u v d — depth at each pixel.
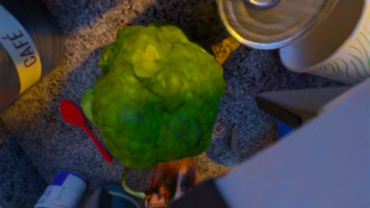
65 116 0.307
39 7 0.209
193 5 0.204
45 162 0.414
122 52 0.133
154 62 0.135
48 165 0.420
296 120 0.078
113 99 0.122
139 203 0.450
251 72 0.243
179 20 0.215
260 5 0.124
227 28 0.133
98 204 0.091
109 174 0.416
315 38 0.208
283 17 0.128
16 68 0.177
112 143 0.128
